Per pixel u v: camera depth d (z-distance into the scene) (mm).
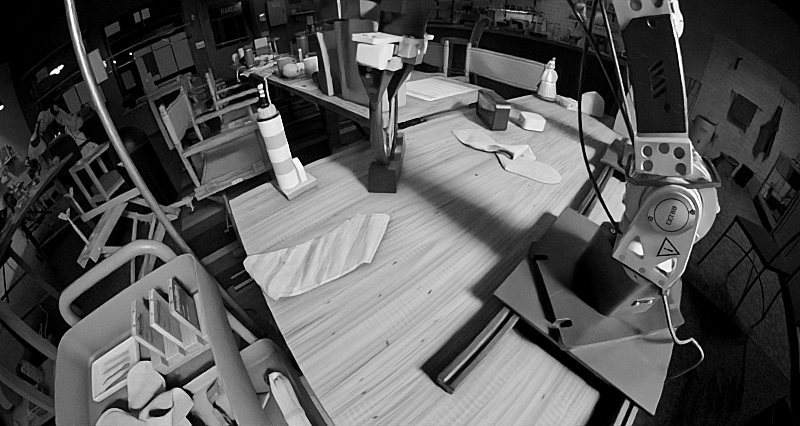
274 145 344
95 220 1563
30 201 586
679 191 124
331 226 355
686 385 676
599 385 193
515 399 196
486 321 253
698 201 119
